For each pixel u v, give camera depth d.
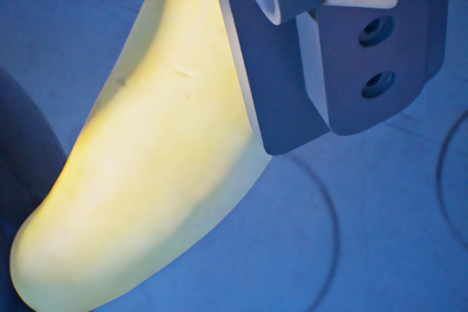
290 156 0.280
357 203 0.273
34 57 0.304
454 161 0.270
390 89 0.123
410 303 0.263
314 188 0.276
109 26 0.301
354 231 0.271
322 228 0.273
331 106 0.119
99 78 0.298
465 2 0.280
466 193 0.267
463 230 0.265
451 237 0.265
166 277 0.279
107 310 0.280
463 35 0.278
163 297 0.278
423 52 0.119
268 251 0.275
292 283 0.271
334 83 0.115
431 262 0.265
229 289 0.275
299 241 0.274
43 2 0.308
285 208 0.277
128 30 0.300
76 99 0.298
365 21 0.108
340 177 0.275
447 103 0.274
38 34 0.306
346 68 0.114
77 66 0.300
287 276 0.272
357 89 0.119
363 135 0.277
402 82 0.123
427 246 0.266
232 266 0.276
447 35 0.279
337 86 0.116
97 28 0.302
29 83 0.302
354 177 0.275
